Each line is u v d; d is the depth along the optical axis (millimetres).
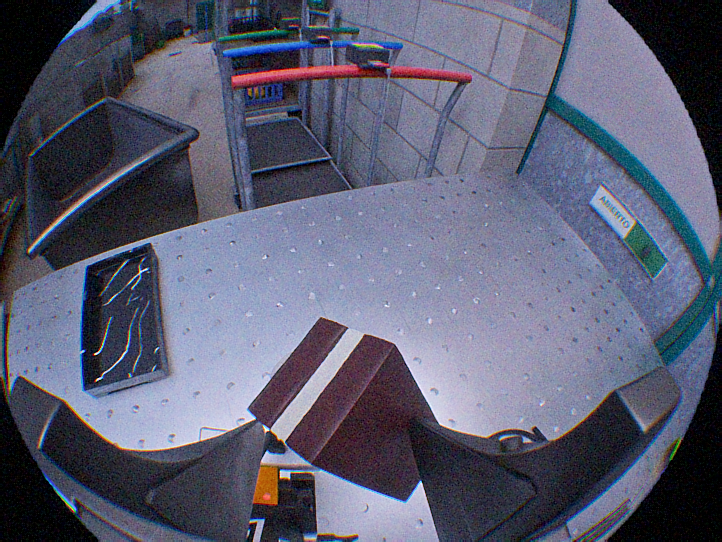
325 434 93
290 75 525
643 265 597
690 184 359
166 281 470
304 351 125
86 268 425
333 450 93
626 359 443
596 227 745
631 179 577
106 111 1390
